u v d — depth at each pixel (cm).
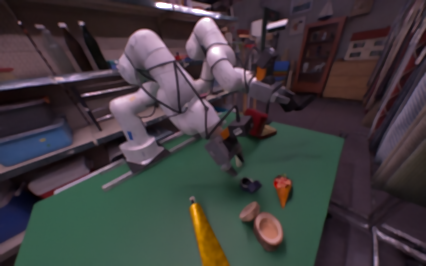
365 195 107.3
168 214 39.1
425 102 30.2
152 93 53.4
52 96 104.0
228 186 45.5
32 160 79.4
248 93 49.3
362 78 257.7
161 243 32.9
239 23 415.0
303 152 56.8
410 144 27.8
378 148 44.4
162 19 130.2
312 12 294.9
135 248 32.5
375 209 77.4
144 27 132.1
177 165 57.6
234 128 30.5
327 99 313.6
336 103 286.0
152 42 30.2
